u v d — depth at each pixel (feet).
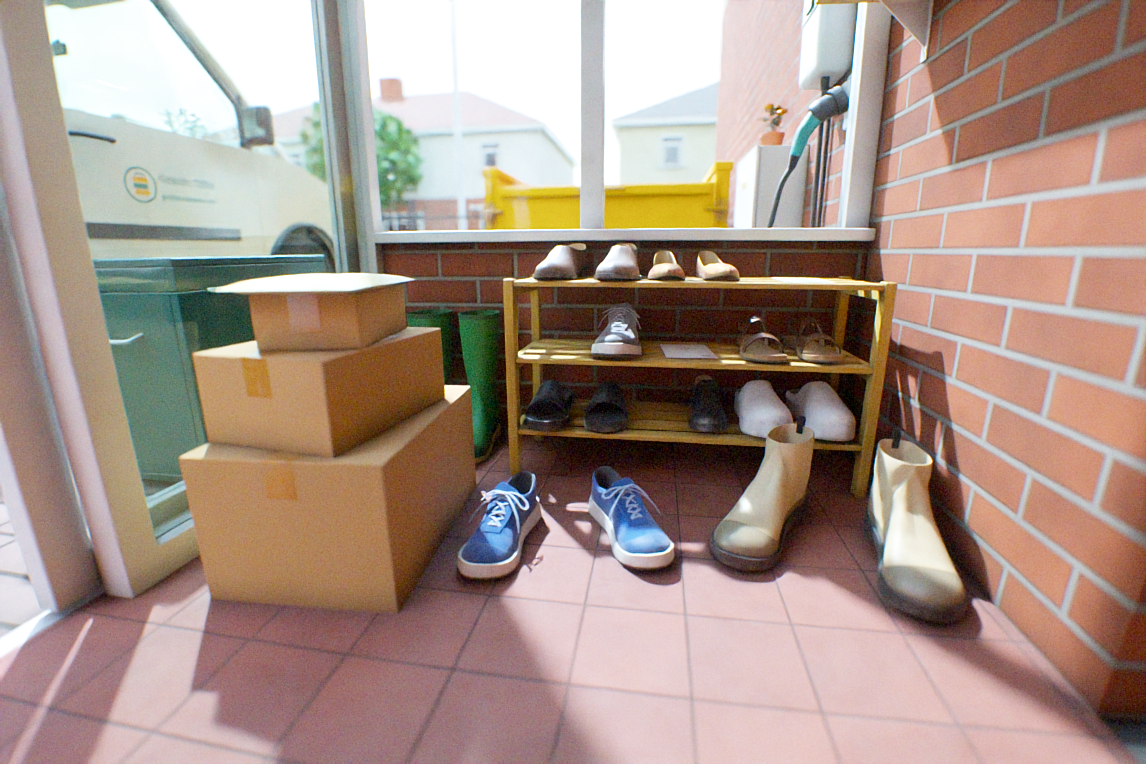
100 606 2.436
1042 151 2.214
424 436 2.741
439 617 2.409
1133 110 1.752
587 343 4.400
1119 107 1.811
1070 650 1.959
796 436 3.344
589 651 2.200
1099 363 1.895
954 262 2.905
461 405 3.389
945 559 2.521
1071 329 2.038
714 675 2.064
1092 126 1.938
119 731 1.776
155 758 1.682
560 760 1.711
